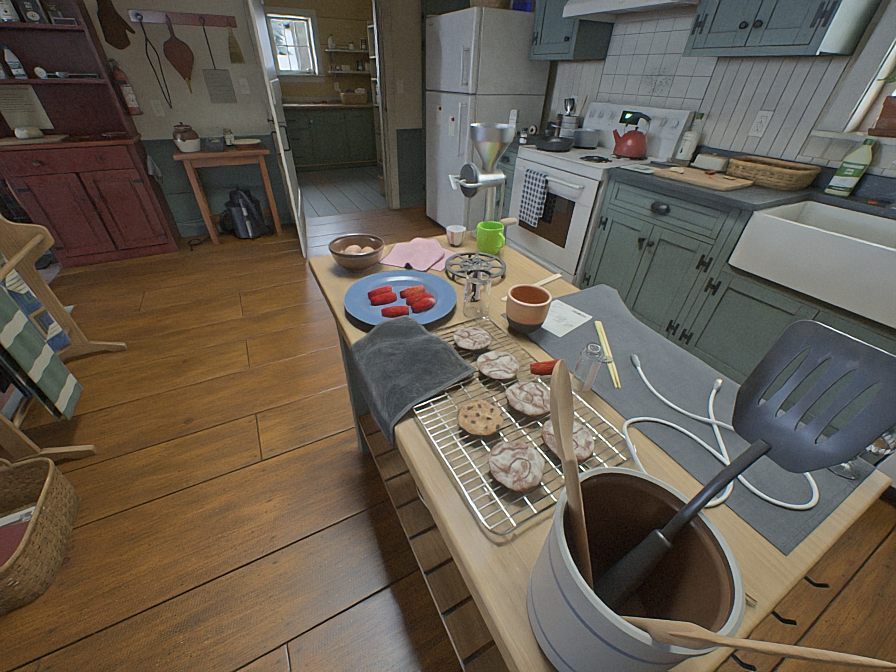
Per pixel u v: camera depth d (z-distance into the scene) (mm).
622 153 2192
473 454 519
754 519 447
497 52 2550
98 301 2441
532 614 348
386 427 582
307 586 1116
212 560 1168
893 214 1423
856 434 227
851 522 448
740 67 1837
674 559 318
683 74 2072
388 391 603
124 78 2568
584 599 246
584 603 248
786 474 500
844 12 1336
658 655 235
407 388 595
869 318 1245
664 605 331
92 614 1043
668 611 323
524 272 1002
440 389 596
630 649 242
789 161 1755
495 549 415
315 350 2060
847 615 1077
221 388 1799
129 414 1652
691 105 2077
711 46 1676
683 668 333
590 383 607
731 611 239
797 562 409
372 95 5447
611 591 342
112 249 2886
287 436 1572
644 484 320
